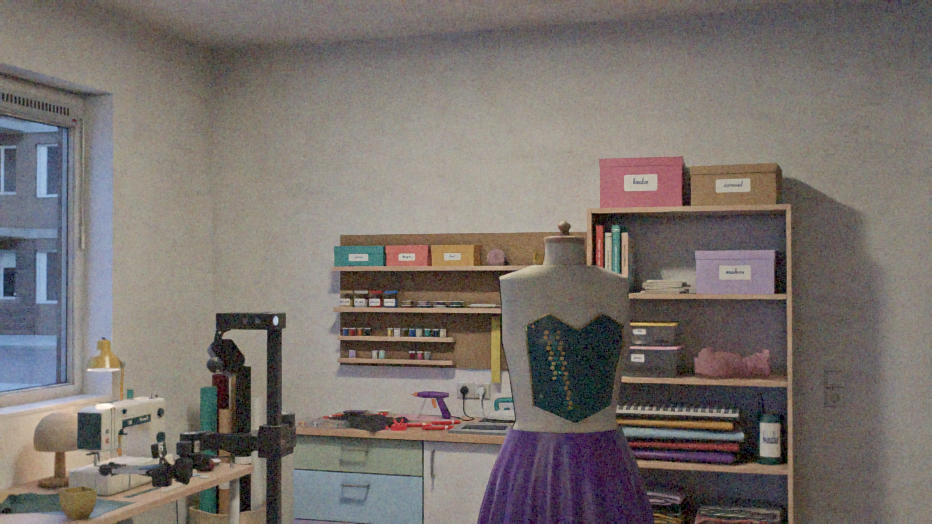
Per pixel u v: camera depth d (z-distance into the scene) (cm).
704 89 444.2
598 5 429.6
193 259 497.0
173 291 480.5
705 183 412.1
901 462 418.6
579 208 459.4
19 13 384.4
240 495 469.6
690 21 446.5
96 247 439.3
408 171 483.6
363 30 472.7
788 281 399.5
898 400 419.4
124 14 443.8
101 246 438.6
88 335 439.7
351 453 432.6
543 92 465.1
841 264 426.7
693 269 442.7
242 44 500.8
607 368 255.5
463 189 475.4
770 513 405.1
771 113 435.9
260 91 507.1
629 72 453.9
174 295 481.3
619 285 262.8
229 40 492.4
